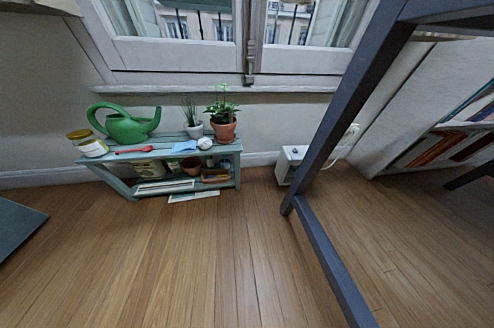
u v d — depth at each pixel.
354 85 0.233
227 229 0.587
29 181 0.697
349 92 0.243
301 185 0.449
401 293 0.446
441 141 0.701
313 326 0.385
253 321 0.389
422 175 0.906
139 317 0.387
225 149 0.526
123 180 0.783
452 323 0.399
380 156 0.778
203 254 0.512
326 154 0.349
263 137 0.765
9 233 0.456
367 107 0.736
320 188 0.787
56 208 0.635
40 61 0.407
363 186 0.811
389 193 0.776
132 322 0.380
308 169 0.389
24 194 0.688
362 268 0.495
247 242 0.550
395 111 0.693
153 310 0.398
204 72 0.508
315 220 0.423
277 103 0.632
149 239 0.546
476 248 0.562
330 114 0.291
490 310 0.422
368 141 0.838
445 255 0.538
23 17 0.347
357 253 0.532
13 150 0.584
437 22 0.181
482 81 0.454
